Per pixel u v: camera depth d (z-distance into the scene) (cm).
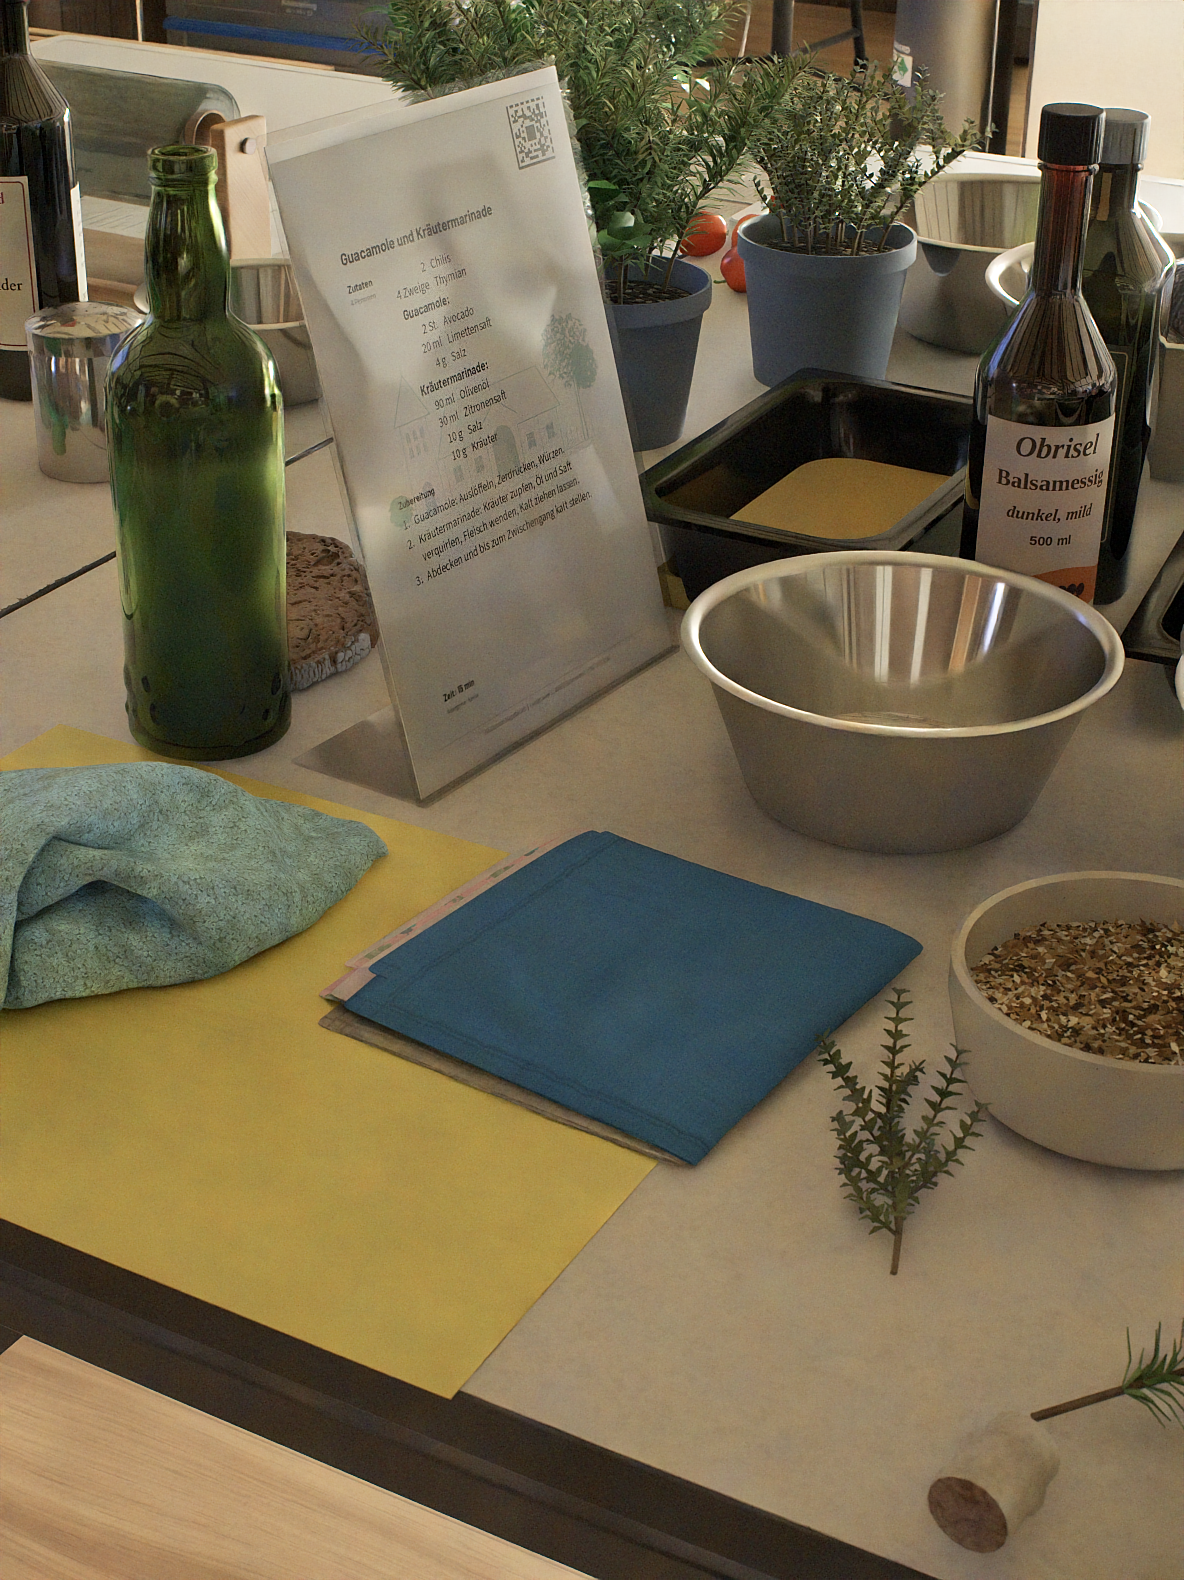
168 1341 104.8
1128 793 114.0
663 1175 87.7
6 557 137.3
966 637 117.9
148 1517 172.7
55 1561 168.8
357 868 104.8
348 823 108.7
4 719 119.3
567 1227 84.9
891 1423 76.5
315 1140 89.1
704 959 98.1
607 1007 94.9
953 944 91.4
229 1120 90.1
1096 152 115.0
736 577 115.7
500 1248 83.8
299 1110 90.8
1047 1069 85.8
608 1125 89.4
